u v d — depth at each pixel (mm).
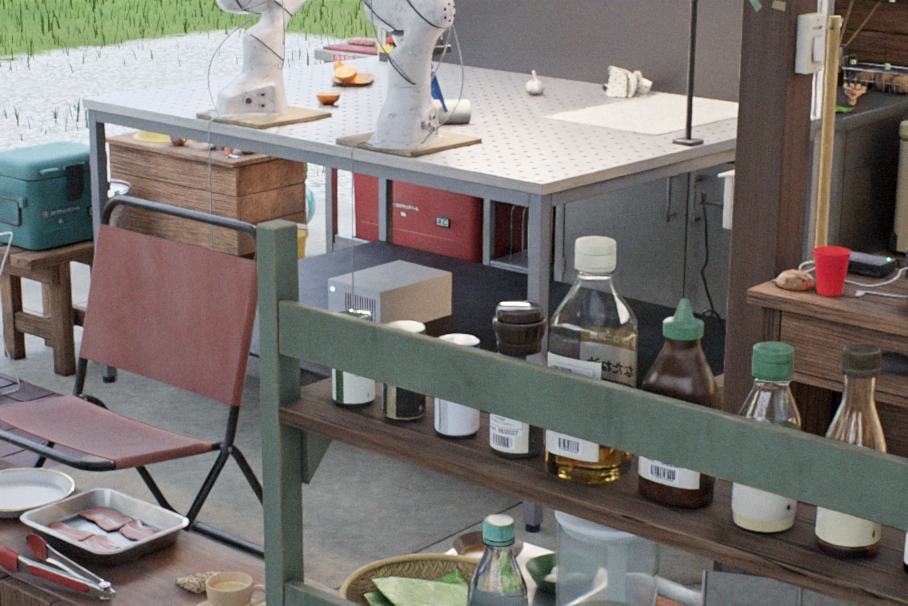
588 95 5312
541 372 1660
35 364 5590
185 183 6872
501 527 1828
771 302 3567
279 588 1972
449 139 4517
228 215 6747
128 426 3885
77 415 3933
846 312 3460
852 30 5839
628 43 5422
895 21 5732
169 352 3919
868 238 5507
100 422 3902
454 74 5703
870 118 5327
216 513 4432
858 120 5268
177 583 2355
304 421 1887
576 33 5549
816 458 1483
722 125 4835
